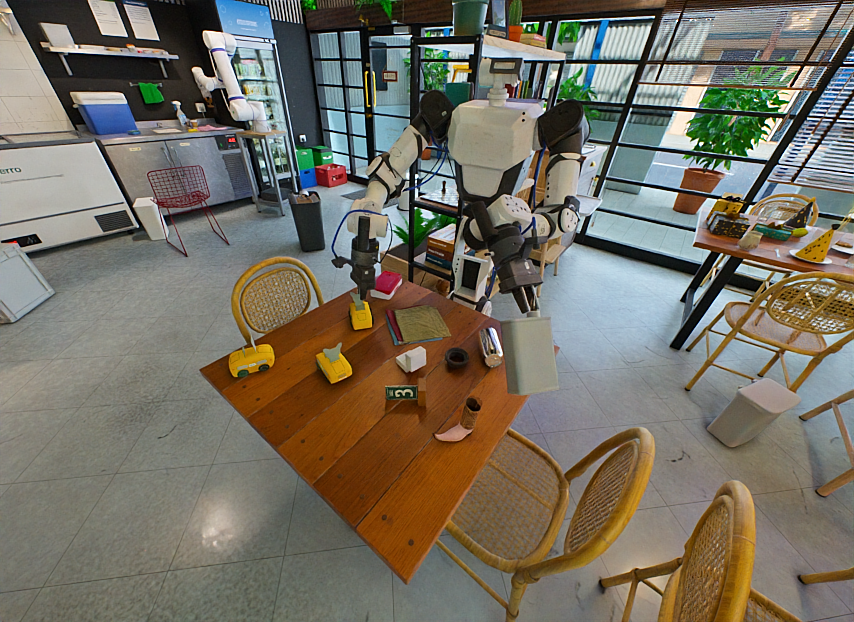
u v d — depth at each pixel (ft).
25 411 5.438
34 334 6.982
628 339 7.550
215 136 11.978
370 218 3.059
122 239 10.952
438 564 3.922
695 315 6.782
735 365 6.959
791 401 4.858
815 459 5.227
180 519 4.217
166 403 5.666
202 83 11.631
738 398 5.047
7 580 3.661
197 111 13.053
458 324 3.784
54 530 4.069
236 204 14.217
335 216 13.438
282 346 3.377
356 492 2.220
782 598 3.772
